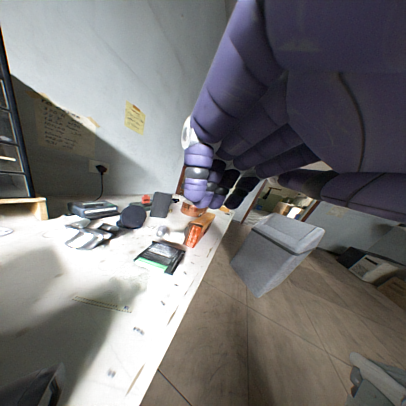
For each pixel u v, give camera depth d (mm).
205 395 378
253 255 839
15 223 245
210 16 669
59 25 311
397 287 1070
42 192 420
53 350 101
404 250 1375
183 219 495
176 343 480
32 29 285
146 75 531
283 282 983
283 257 662
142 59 493
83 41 353
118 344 113
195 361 444
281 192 5058
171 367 418
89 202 370
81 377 92
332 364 526
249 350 510
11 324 110
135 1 405
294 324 662
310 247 687
